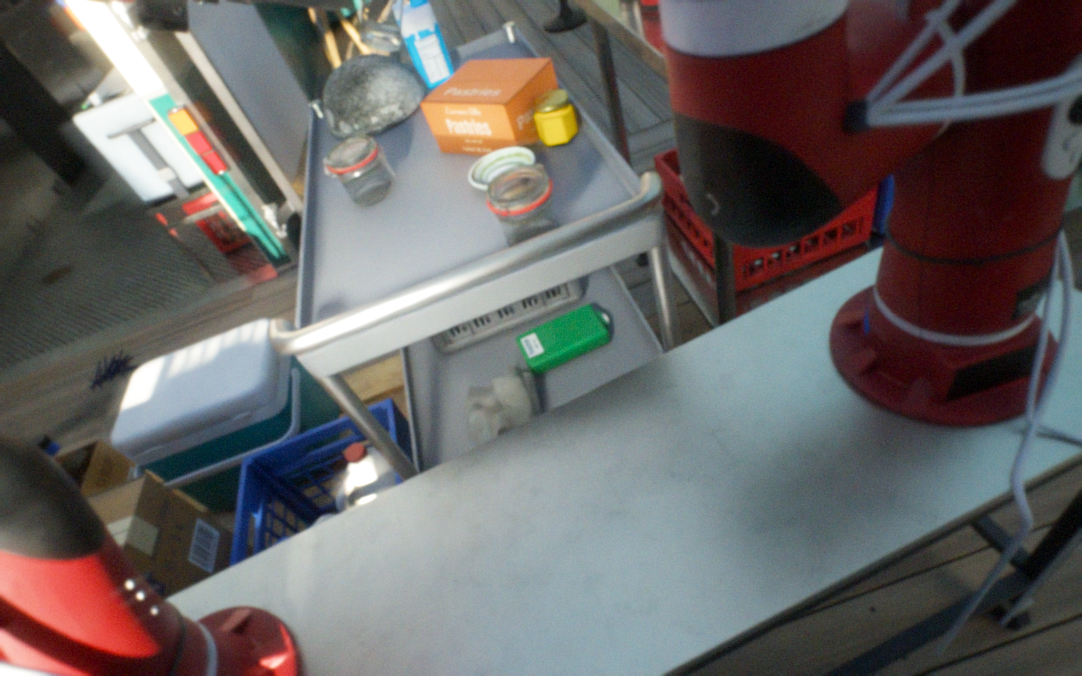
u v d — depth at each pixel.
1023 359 0.565
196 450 1.325
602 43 1.410
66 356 2.507
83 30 2.433
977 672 0.992
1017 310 0.520
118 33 1.828
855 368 0.645
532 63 0.869
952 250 0.504
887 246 0.575
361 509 0.716
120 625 0.450
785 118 0.354
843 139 0.377
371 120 1.053
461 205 0.819
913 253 0.532
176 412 1.272
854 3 0.426
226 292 2.502
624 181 0.748
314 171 1.017
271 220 2.243
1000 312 0.521
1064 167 0.441
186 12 0.698
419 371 1.126
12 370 2.552
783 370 0.685
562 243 0.565
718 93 0.353
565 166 0.813
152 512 0.984
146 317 2.544
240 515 1.108
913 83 0.342
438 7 4.504
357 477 1.157
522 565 0.612
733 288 1.202
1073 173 0.453
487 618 0.585
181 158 2.216
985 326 0.534
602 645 0.540
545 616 0.571
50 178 3.824
